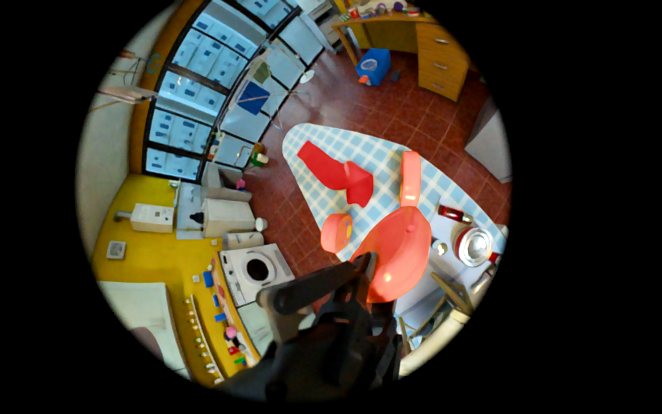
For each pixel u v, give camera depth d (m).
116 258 0.512
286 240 1.637
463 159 0.495
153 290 0.546
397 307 0.185
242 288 0.964
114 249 0.535
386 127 0.996
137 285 0.460
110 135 0.564
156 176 1.708
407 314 0.161
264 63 1.383
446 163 0.606
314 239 1.361
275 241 1.777
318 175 0.431
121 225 0.776
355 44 1.274
